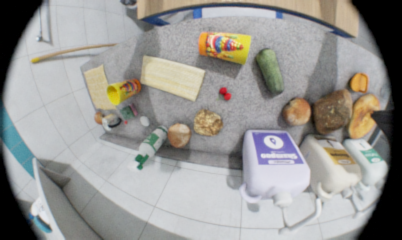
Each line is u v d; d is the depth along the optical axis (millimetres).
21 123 170
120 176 427
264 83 303
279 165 236
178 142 428
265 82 301
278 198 193
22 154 165
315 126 290
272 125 366
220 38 220
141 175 440
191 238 232
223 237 228
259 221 250
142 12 269
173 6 247
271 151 282
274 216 250
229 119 403
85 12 345
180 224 271
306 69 234
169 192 374
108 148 601
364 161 150
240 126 406
